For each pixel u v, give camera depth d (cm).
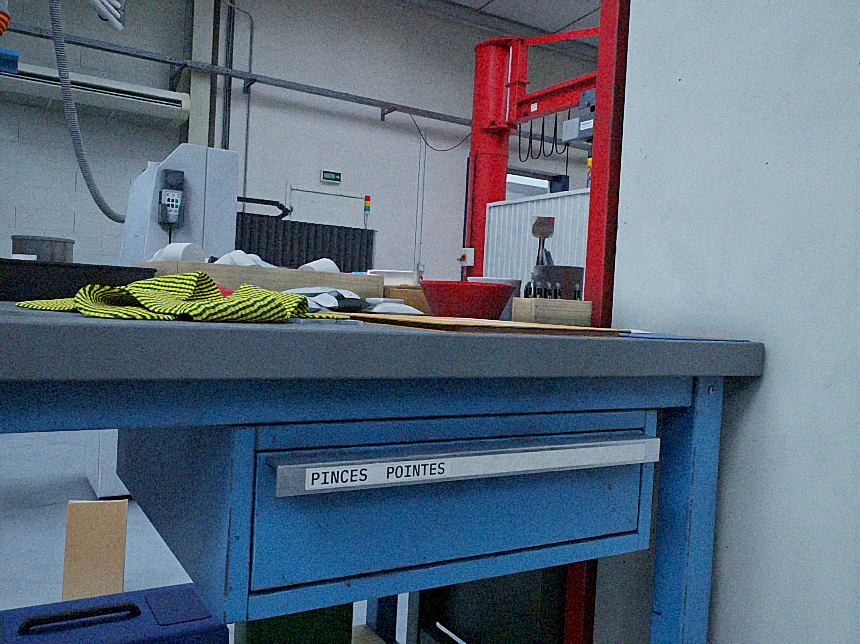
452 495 70.3
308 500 62.7
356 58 839.2
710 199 96.6
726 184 94.6
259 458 60.3
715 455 89.5
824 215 83.4
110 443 301.9
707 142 97.2
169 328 52.8
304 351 58.2
